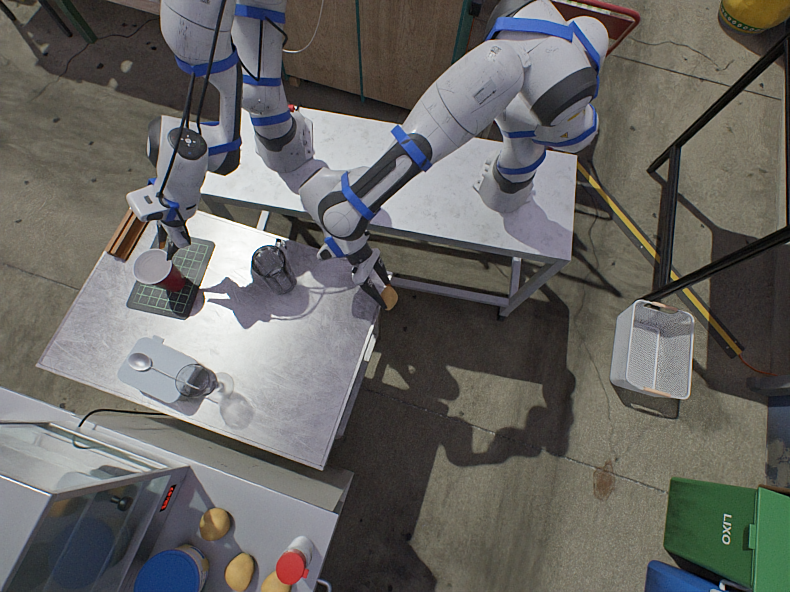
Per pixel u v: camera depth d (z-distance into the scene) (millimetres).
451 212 1249
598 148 2184
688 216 2070
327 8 1724
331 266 1142
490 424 1743
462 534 1614
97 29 2360
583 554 1602
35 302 1862
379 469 1680
